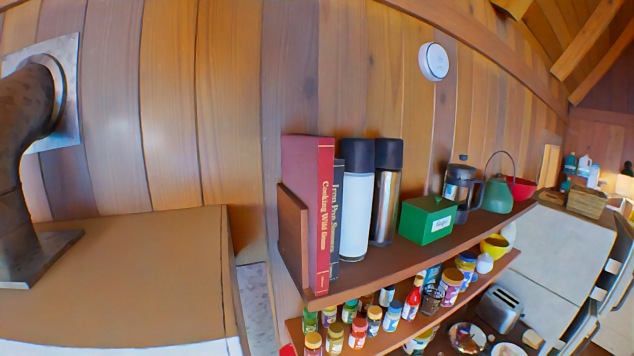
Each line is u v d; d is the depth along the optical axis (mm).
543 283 827
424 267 454
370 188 420
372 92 545
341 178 339
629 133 973
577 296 617
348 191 416
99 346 112
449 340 868
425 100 624
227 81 410
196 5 333
